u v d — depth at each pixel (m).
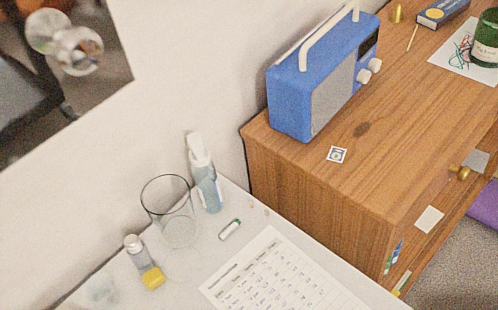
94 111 0.576
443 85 0.818
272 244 0.695
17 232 0.579
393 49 0.899
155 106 0.653
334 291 0.637
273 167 0.822
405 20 0.955
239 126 0.840
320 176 0.719
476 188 1.512
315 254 0.677
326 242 0.858
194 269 0.684
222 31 0.681
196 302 0.650
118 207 0.699
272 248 0.691
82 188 0.625
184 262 0.694
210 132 0.782
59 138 0.557
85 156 0.601
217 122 0.783
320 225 0.833
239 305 0.640
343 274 0.652
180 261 0.695
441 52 0.876
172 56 0.630
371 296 0.627
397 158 0.725
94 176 0.631
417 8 0.977
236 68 0.749
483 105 0.777
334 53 0.707
